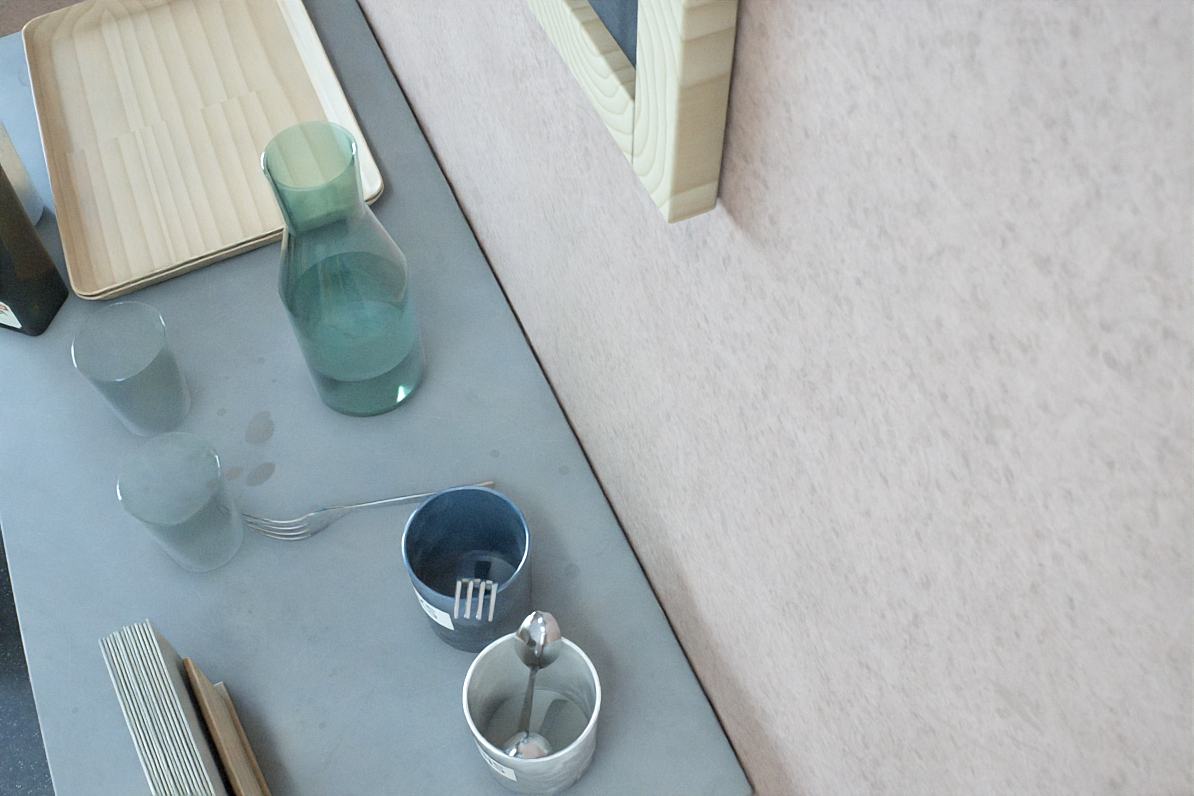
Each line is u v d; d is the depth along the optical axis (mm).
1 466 904
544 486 888
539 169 738
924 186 328
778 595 585
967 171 305
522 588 767
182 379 945
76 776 772
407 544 760
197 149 1069
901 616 449
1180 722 294
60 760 778
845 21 335
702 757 776
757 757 738
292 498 885
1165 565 280
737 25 403
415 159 1068
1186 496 264
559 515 875
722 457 594
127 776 772
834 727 572
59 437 917
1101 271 267
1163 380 259
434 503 776
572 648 716
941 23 291
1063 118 260
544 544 862
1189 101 221
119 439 915
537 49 647
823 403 451
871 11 320
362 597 842
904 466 403
